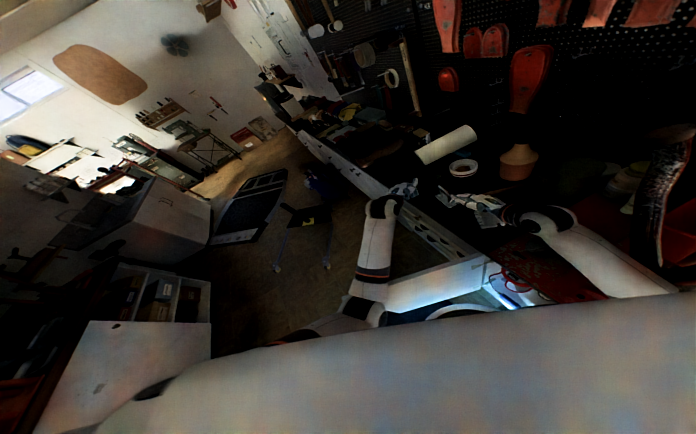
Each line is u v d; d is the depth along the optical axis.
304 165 3.089
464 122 0.869
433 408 0.071
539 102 0.585
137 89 3.389
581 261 0.349
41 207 1.923
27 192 1.929
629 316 0.071
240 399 0.096
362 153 1.056
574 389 0.063
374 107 1.406
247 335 1.576
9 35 2.431
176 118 3.852
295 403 0.087
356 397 0.081
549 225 0.375
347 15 0.914
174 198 2.614
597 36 0.410
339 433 0.076
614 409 0.058
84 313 1.104
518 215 0.437
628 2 0.355
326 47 1.278
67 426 0.847
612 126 0.501
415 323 0.100
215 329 1.717
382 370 0.083
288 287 1.729
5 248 1.542
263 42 2.366
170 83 3.500
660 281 0.301
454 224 0.668
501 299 1.035
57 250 1.651
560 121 0.582
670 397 0.057
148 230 2.012
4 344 1.190
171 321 1.476
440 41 0.673
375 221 0.497
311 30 1.100
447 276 0.715
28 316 1.314
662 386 0.058
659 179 0.289
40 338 1.027
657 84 0.399
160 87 3.486
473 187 0.735
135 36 3.019
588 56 0.441
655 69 0.387
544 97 0.566
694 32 0.330
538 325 0.077
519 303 0.999
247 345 1.522
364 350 0.092
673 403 0.056
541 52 0.481
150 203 2.233
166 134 3.959
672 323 0.066
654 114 0.434
